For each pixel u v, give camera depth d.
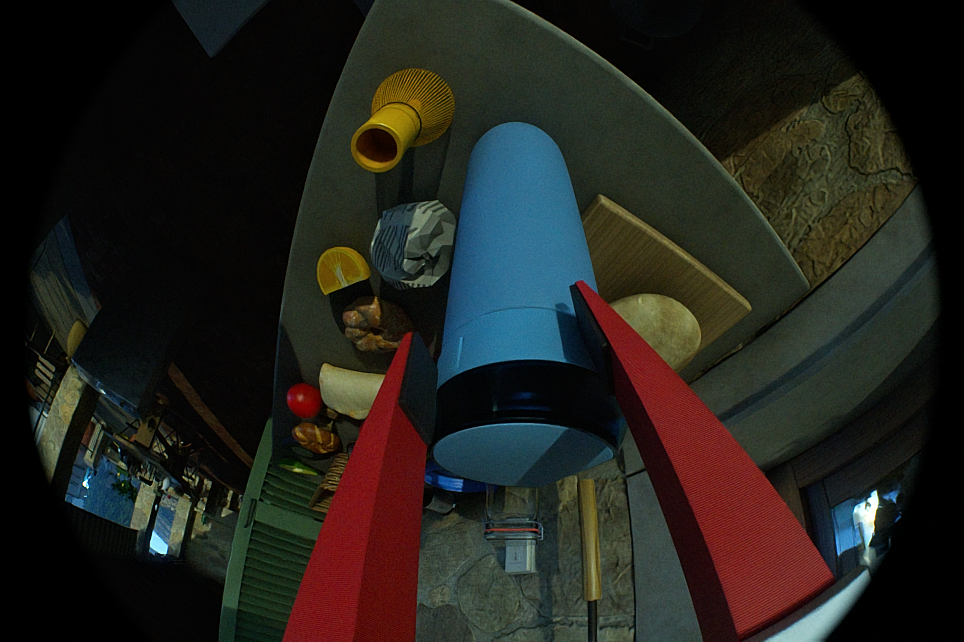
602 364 0.086
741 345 0.451
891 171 0.222
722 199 0.285
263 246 1.454
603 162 0.277
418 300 0.413
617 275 0.347
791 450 0.455
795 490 0.443
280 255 1.496
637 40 0.786
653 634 0.353
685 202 0.295
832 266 0.325
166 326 1.323
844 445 0.383
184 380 2.555
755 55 0.502
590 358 0.108
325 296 0.414
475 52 0.214
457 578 0.881
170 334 1.327
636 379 0.067
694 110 0.686
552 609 0.546
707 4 0.626
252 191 1.234
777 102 0.439
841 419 0.379
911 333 0.227
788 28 0.385
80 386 1.777
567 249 0.143
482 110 0.251
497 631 0.637
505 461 0.115
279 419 0.705
